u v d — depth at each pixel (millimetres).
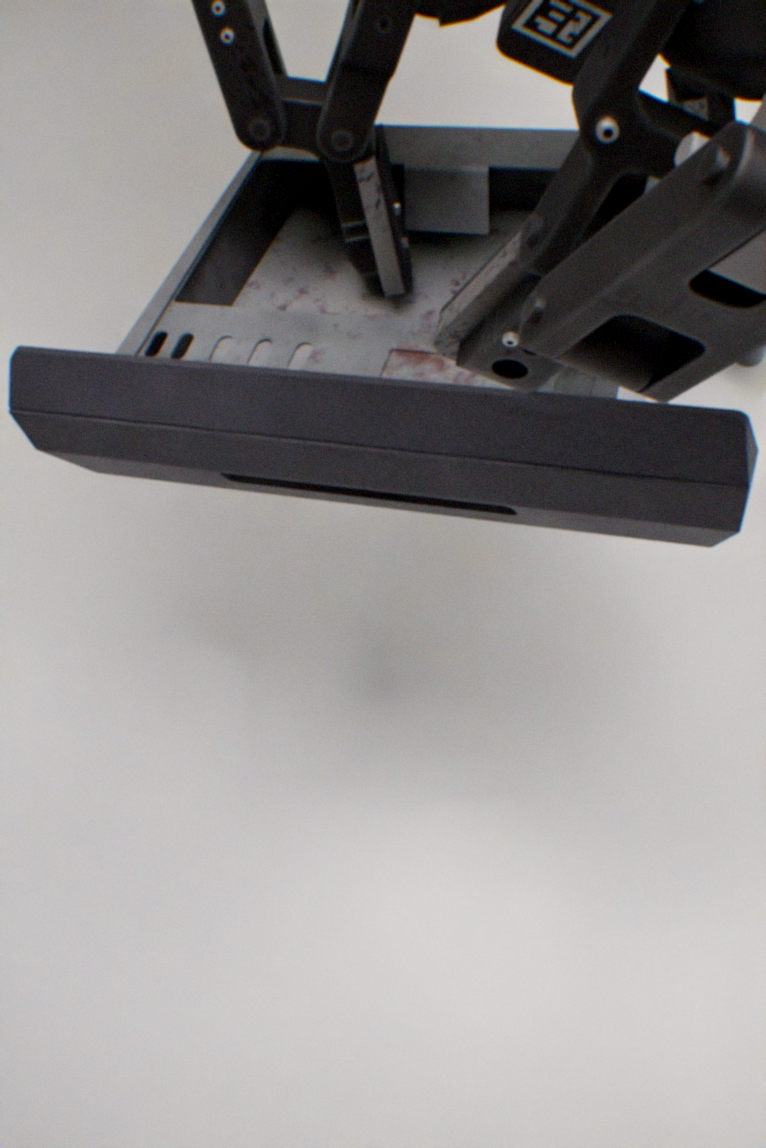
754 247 195
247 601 594
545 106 656
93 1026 546
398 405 348
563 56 313
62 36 695
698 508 333
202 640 591
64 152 674
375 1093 529
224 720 579
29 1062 544
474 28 673
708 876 541
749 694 562
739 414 320
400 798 562
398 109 663
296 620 590
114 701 586
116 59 688
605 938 538
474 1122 522
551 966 537
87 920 559
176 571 602
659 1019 527
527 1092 524
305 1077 533
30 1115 538
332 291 412
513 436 340
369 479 362
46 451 397
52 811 574
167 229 655
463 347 279
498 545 591
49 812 574
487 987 537
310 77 674
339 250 421
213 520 607
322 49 678
